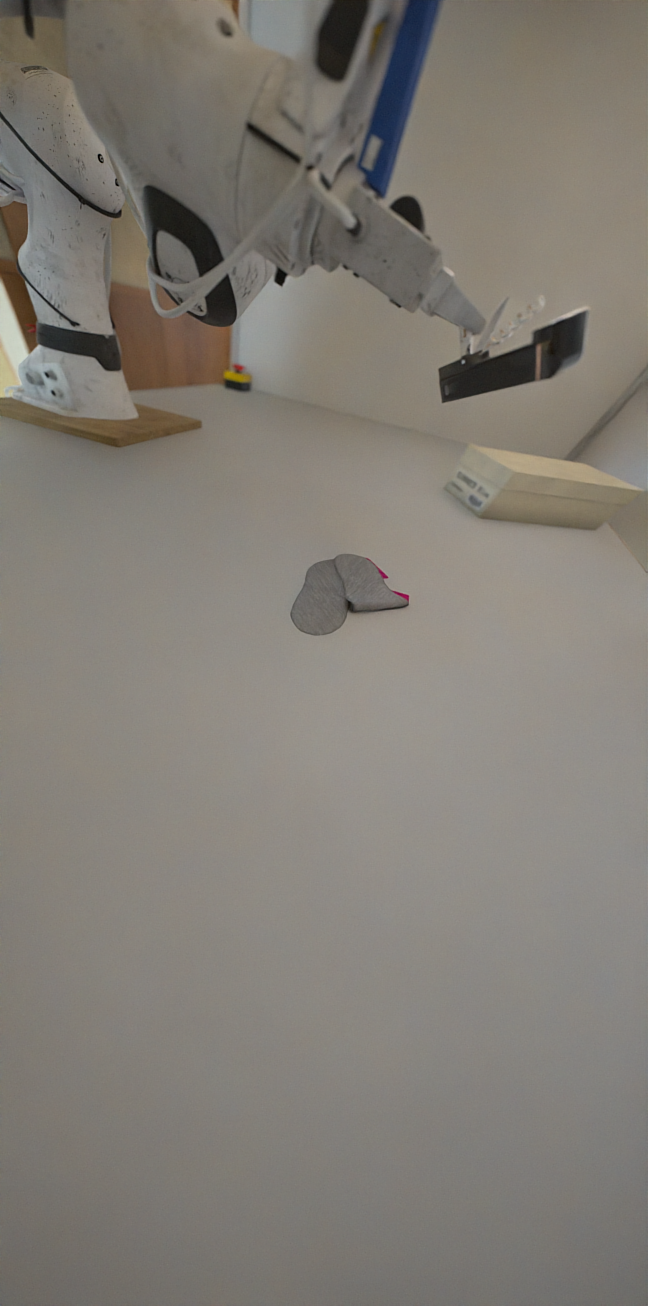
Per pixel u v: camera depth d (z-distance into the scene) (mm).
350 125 220
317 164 218
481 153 758
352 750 246
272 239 251
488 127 732
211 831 193
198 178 236
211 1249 108
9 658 253
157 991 146
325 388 1199
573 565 565
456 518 633
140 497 477
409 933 175
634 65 643
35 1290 100
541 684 334
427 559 490
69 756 210
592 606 471
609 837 231
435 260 241
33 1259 103
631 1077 152
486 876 201
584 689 340
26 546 353
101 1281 102
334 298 1010
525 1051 152
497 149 749
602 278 847
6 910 156
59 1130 119
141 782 206
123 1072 130
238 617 330
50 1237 106
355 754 244
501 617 410
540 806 239
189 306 274
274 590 372
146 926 160
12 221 1260
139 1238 108
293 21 699
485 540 579
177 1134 122
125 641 284
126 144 234
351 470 739
